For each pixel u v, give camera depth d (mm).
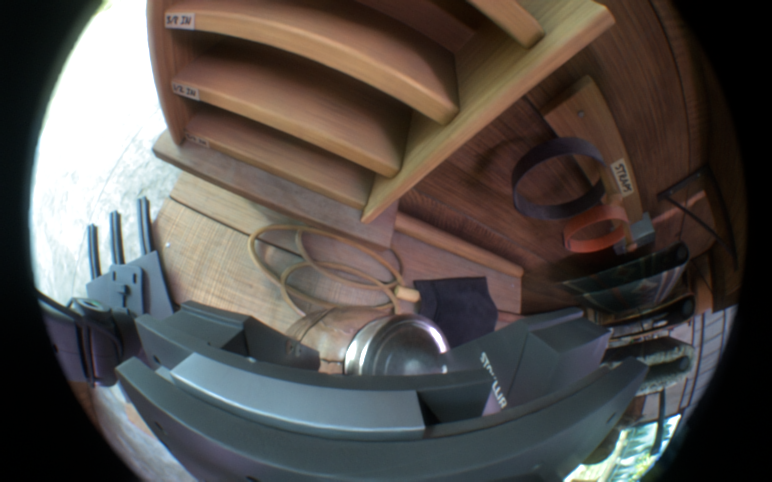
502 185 315
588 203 234
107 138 573
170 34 63
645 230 238
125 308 124
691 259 277
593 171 212
